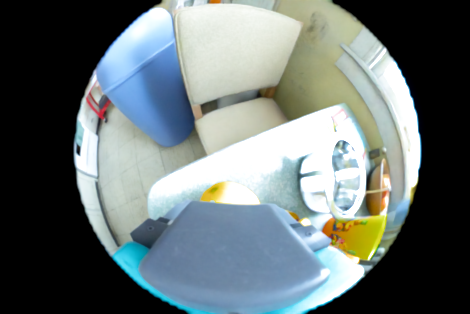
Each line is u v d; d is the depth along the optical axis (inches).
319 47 11.86
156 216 4.23
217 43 7.64
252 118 19.88
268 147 6.86
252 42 9.07
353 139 9.41
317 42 11.35
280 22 6.66
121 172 24.45
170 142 29.95
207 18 4.38
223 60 10.09
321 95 18.17
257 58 11.64
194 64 8.77
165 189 4.88
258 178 6.17
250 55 10.83
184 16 3.12
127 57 4.20
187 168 5.52
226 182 4.12
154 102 15.02
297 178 6.61
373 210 5.69
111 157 23.83
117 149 25.90
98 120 21.16
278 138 7.21
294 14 9.11
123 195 22.22
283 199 6.08
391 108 4.93
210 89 13.15
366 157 10.00
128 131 29.48
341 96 14.21
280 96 29.34
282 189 6.25
